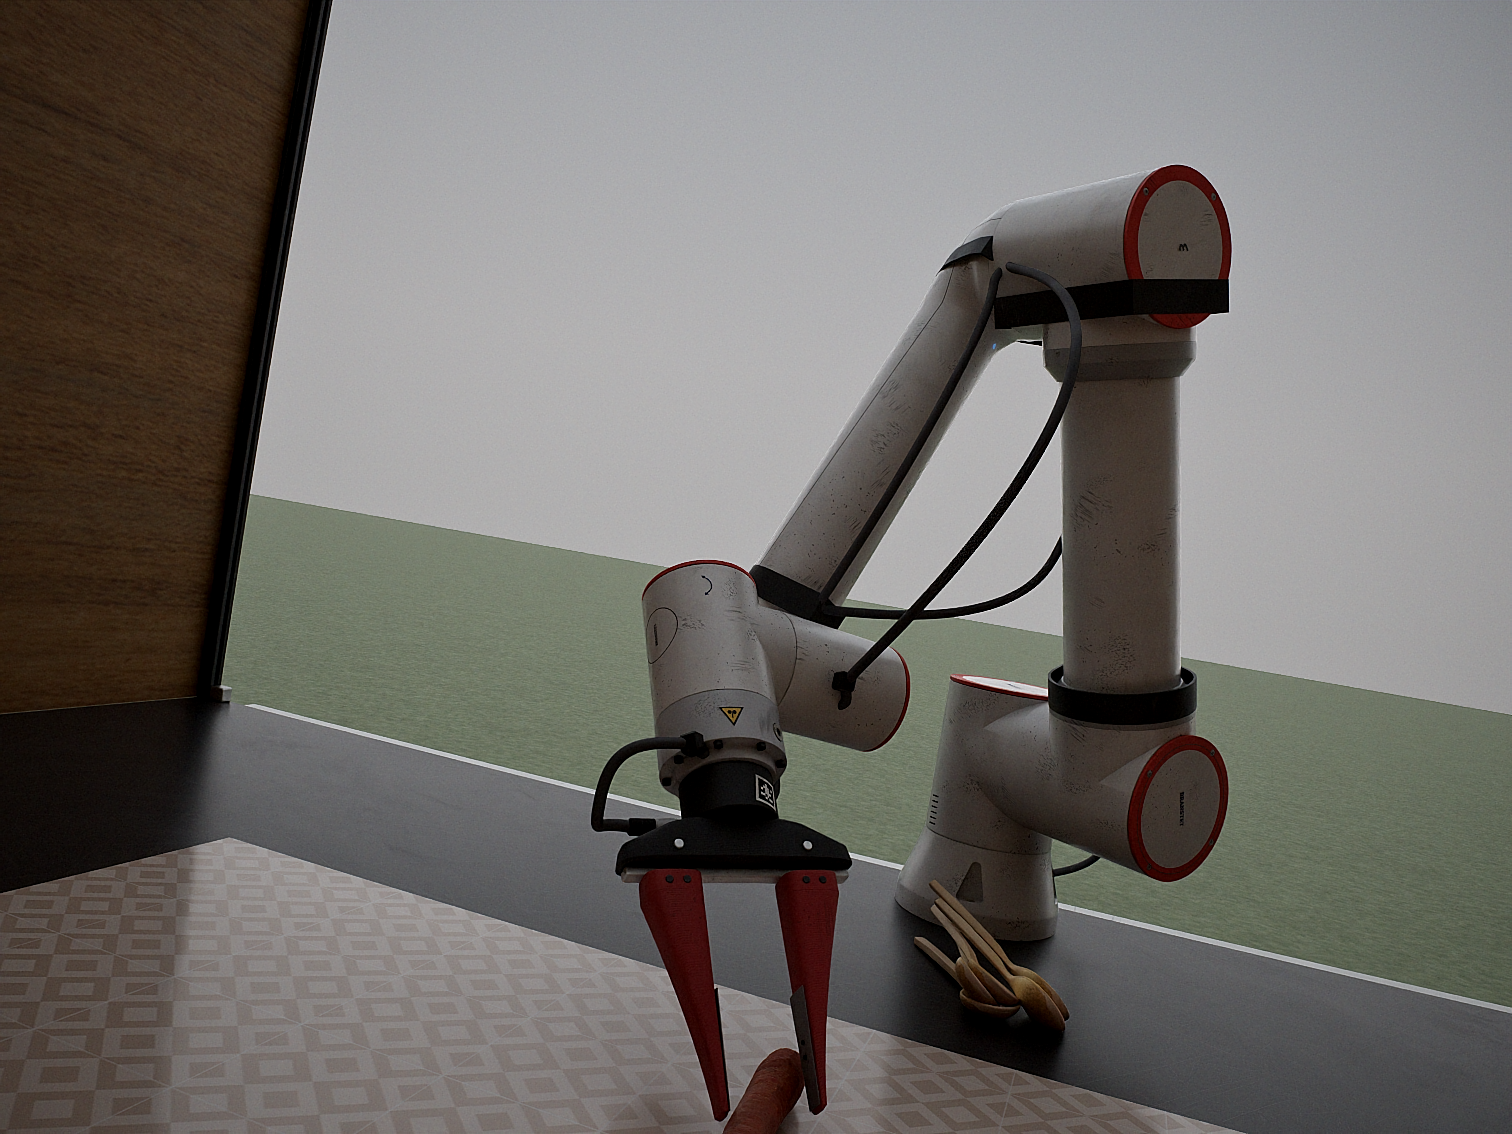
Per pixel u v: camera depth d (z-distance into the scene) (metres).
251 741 1.248
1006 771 0.969
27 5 1.074
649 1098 0.602
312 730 1.354
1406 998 0.991
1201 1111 0.697
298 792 1.080
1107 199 0.817
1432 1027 0.922
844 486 0.900
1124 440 0.850
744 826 0.665
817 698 0.766
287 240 1.428
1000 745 0.982
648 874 0.633
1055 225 0.852
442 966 0.729
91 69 1.151
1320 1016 0.909
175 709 1.339
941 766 1.040
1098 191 0.833
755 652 0.728
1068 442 0.882
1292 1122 0.700
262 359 1.421
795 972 0.632
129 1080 0.529
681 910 0.622
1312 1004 0.937
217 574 1.427
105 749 1.110
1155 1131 0.655
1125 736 0.873
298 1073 0.565
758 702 0.701
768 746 0.690
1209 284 0.842
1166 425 0.853
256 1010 0.624
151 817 0.929
